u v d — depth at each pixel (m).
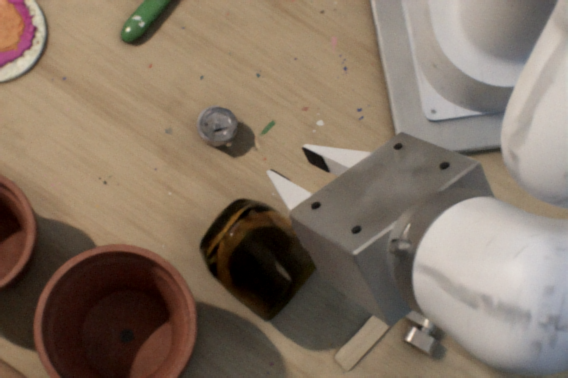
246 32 0.919
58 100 0.893
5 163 0.877
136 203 0.876
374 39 0.925
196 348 0.851
